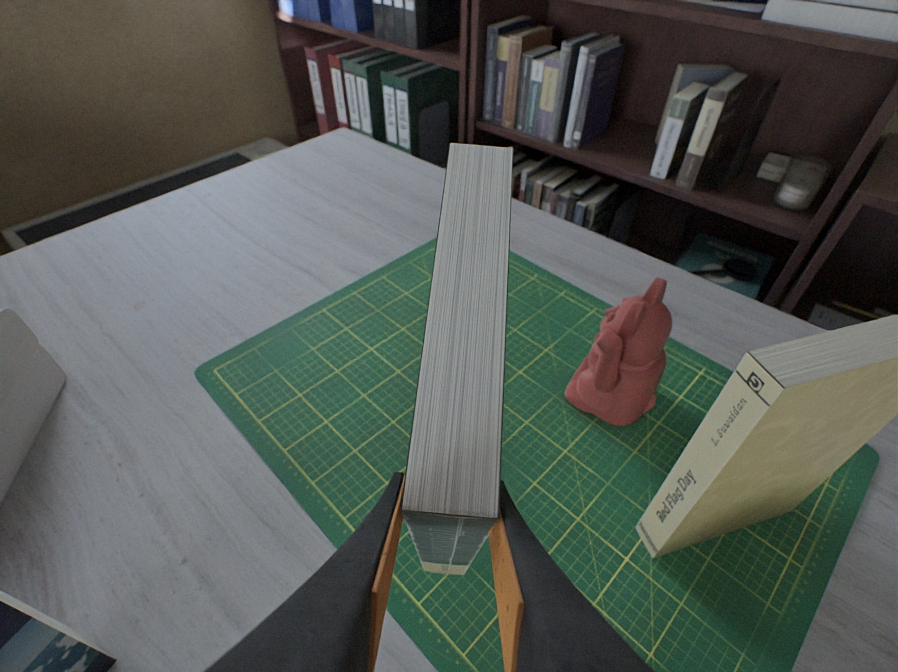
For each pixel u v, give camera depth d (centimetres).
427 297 66.1
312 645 7.6
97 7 137.2
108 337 60.3
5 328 47.4
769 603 39.6
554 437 50.6
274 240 75.6
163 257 72.1
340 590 9.1
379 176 90.8
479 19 115.3
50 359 53.3
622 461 48.7
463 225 18.0
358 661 8.1
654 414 52.8
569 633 8.4
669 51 119.1
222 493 45.9
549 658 7.8
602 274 70.6
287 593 39.9
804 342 28.3
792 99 108.3
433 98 154.2
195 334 60.8
